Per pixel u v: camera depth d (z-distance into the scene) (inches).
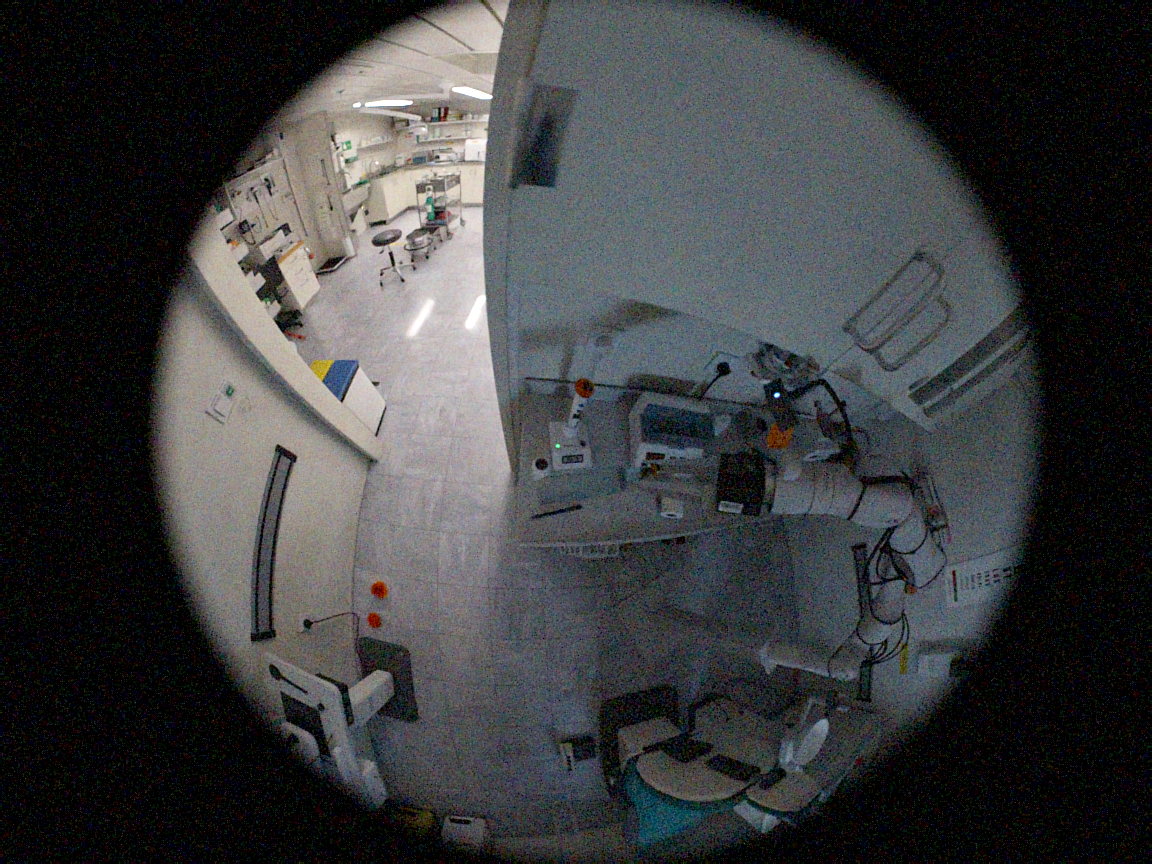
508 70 3.98
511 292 17.64
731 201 3.69
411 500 47.74
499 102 5.55
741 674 43.37
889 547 8.26
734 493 10.81
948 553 16.94
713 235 4.52
